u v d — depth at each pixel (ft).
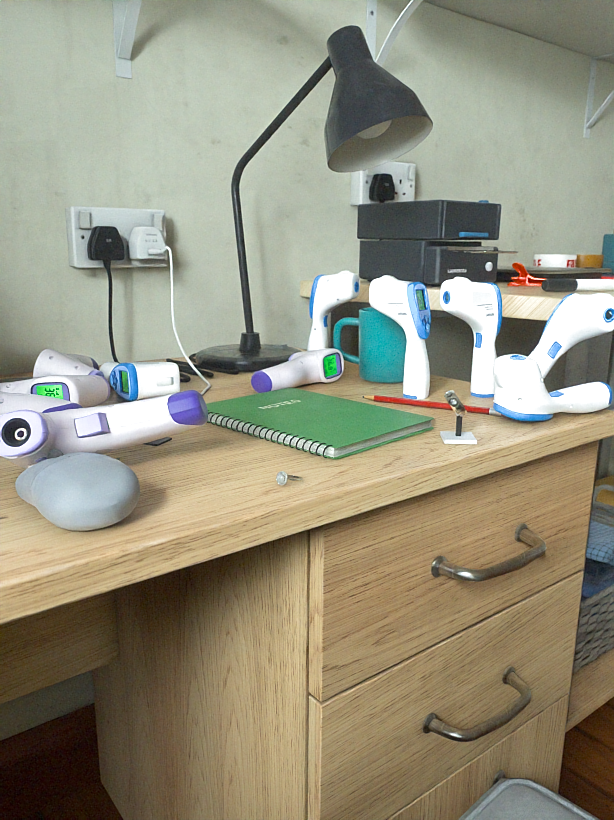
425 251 3.410
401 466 1.820
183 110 3.441
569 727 3.427
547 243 5.586
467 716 2.315
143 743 3.055
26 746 3.548
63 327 3.281
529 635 2.470
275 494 1.605
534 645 2.507
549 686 2.644
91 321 3.360
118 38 3.168
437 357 5.015
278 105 3.775
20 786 3.551
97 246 3.118
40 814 3.643
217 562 2.210
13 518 1.451
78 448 1.631
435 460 1.874
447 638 2.168
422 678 2.109
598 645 3.882
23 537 1.357
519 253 5.381
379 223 3.612
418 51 4.327
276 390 2.596
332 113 2.659
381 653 1.959
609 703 4.548
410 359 2.616
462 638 2.203
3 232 3.035
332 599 1.787
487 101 4.812
